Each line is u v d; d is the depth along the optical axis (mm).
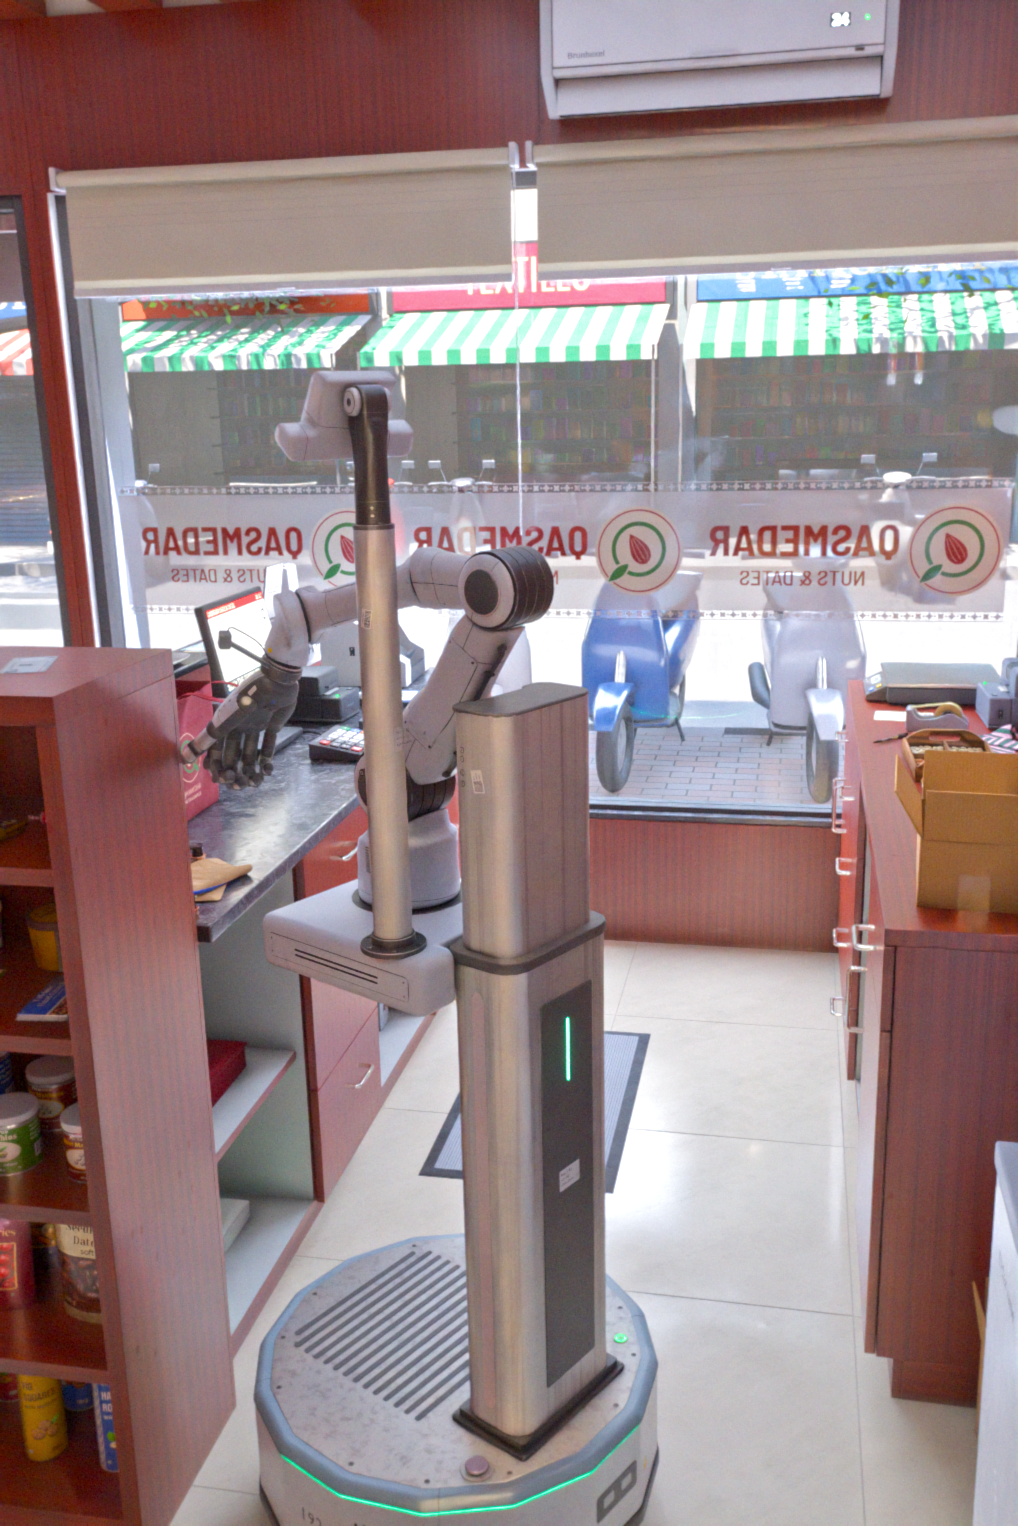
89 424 4427
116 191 4155
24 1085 2346
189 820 2799
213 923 2245
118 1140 1979
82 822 1848
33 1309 2193
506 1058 1823
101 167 4158
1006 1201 1555
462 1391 2094
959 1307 2362
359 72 3941
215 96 4038
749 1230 2922
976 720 3574
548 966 1836
